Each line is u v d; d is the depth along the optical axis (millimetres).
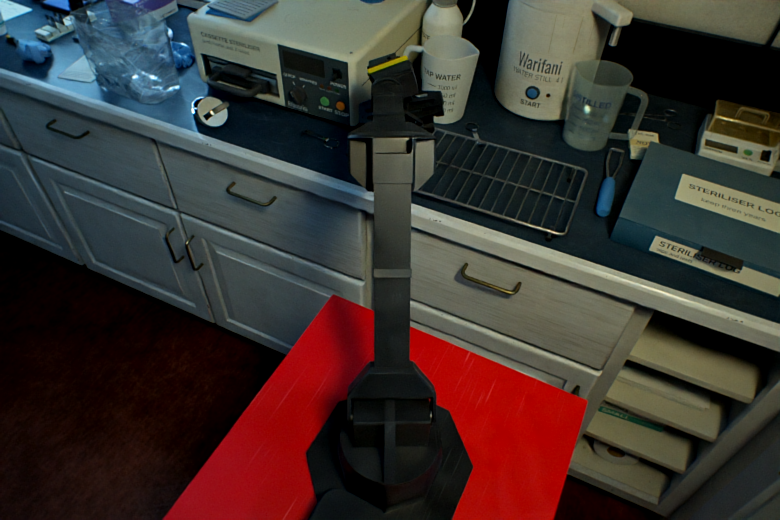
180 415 1664
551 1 1053
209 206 1333
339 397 819
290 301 1461
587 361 1119
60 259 2071
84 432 1619
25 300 1938
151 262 1656
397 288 627
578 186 1087
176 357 1799
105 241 1696
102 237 1687
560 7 1054
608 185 1052
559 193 1071
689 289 914
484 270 1075
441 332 1279
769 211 966
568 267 953
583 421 1291
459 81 1149
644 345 1128
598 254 963
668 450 1315
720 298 903
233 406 1688
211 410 1677
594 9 1047
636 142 1174
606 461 1461
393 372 638
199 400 1698
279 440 772
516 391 834
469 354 876
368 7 1219
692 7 1193
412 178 606
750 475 1004
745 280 907
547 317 1085
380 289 626
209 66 1260
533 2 1075
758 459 995
